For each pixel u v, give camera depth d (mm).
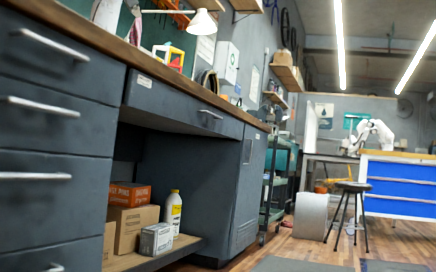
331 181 7504
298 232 3167
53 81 691
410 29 7575
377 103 7838
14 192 613
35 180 663
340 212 5479
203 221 2031
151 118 1331
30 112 640
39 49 645
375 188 3454
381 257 2600
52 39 674
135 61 936
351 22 7807
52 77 687
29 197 649
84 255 817
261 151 2438
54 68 690
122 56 880
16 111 607
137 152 2146
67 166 751
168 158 2144
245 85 4380
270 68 5564
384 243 3174
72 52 681
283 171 4039
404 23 7327
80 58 708
